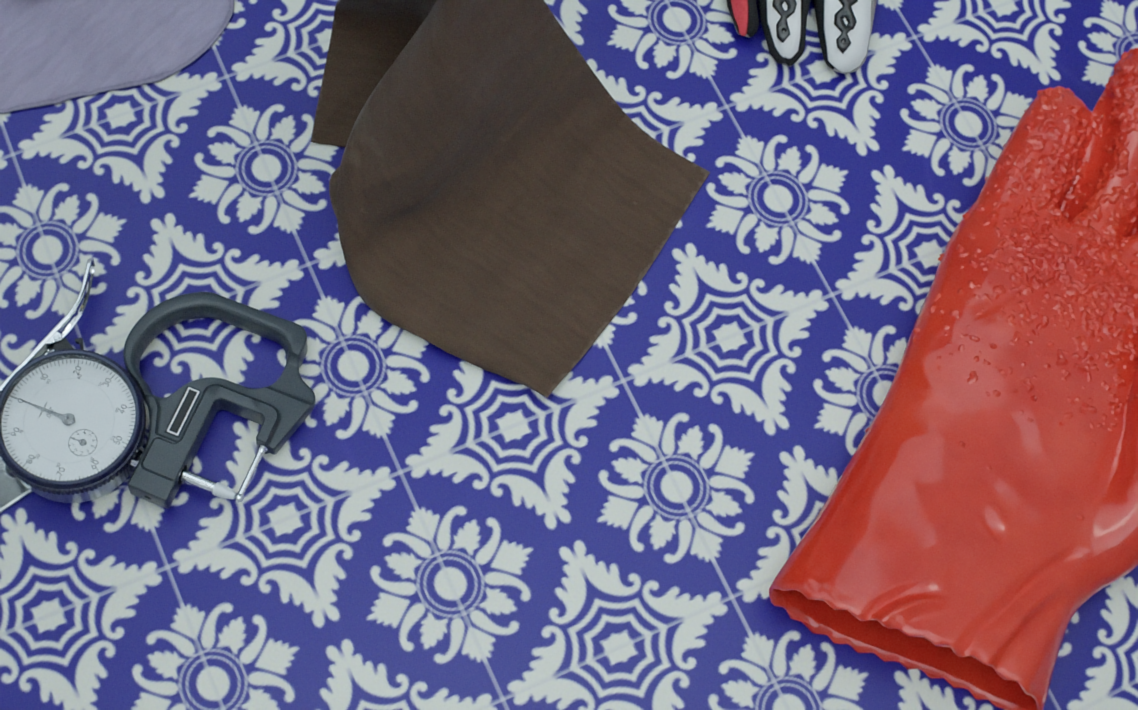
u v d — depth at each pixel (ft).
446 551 2.136
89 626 2.067
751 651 2.112
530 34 2.128
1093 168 2.325
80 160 2.314
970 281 2.210
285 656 2.070
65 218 2.279
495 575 2.128
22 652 2.048
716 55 2.447
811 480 2.205
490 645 2.093
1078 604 2.089
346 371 2.221
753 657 2.109
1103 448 2.132
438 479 2.172
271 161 2.333
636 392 2.237
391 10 2.361
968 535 2.064
